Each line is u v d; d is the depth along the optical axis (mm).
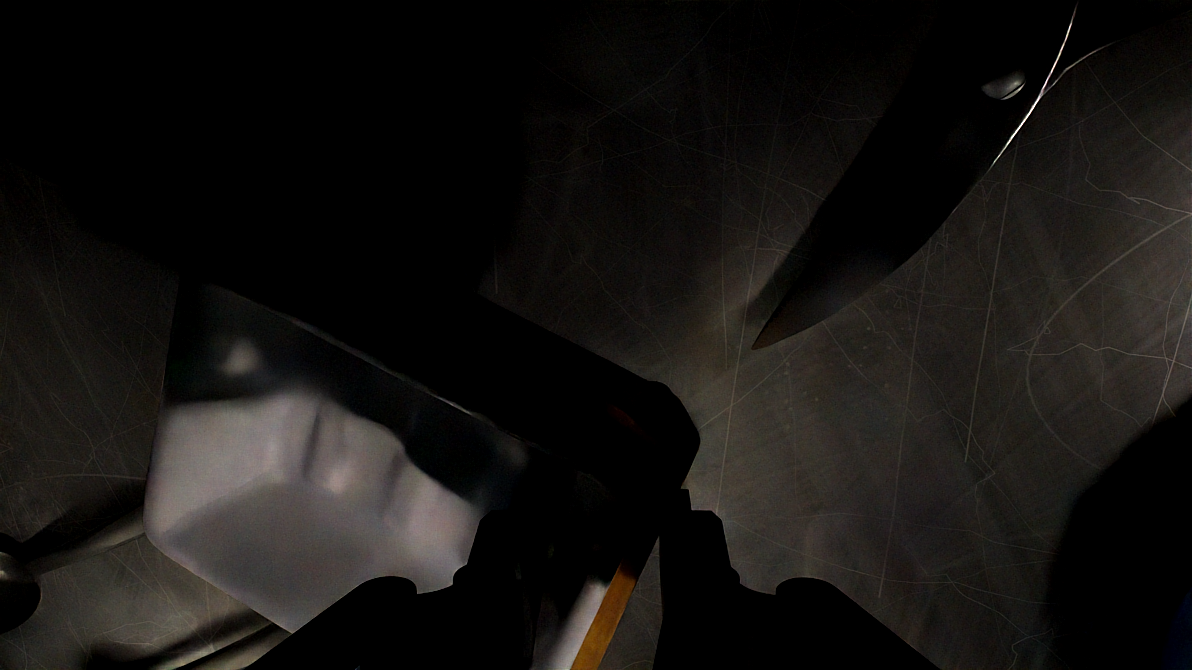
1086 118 266
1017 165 275
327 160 291
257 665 170
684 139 295
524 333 233
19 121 310
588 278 321
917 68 271
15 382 404
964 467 316
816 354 313
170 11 314
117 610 446
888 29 269
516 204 317
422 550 261
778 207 296
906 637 348
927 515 326
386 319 225
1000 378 301
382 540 262
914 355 305
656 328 323
